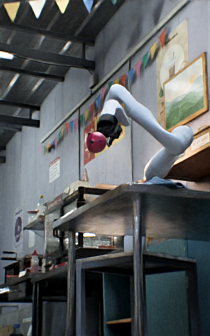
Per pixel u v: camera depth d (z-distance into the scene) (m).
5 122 6.679
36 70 6.124
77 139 5.642
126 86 4.815
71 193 4.234
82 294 2.647
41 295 4.391
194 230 2.487
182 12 4.120
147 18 4.597
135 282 1.861
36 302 4.466
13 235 7.333
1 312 7.436
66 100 6.088
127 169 4.645
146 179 2.662
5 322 7.239
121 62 4.896
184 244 2.897
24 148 7.296
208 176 3.625
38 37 5.526
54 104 6.423
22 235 6.988
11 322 7.017
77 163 5.632
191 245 2.907
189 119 3.857
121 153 4.773
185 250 2.890
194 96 3.831
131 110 2.495
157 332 3.042
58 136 6.202
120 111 2.381
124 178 4.677
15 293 4.786
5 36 5.502
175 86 4.064
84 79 5.685
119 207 2.083
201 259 2.909
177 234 2.566
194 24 3.959
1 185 8.116
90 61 5.467
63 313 5.562
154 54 4.430
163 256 2.566
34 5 4.170
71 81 6.008
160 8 4.420
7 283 4.993
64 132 6.048
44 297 4.842
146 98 4.474
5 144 8.093
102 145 2.247
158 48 4.380
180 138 2.426
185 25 4.061
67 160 5.886
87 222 2.311
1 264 7.690
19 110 6.996
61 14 5.141
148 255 2.500
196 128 3.801
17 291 4.716
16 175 7.497
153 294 3.114
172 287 2.952
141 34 4.663
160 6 4.423
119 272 2.847
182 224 2.370
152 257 2.514
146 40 4.523
